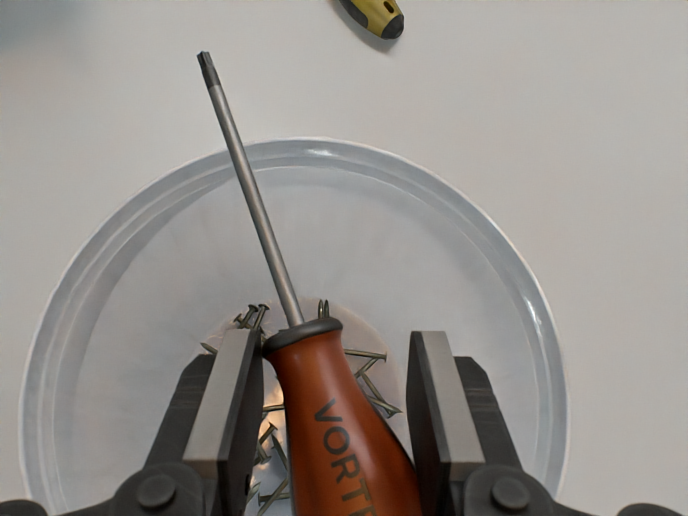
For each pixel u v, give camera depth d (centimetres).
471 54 51.5
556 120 50.0
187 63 47.8
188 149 45.1
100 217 42.4
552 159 48.6
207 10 49.9
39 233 41.4
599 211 47.3
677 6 56.2
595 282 45.1
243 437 9.6
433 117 48.7
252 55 48.8
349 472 9.9
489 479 7.8
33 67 46.0
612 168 48.9
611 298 44.7
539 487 7.7
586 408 41.5
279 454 36.2
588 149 49.3
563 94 51.1
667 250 46.8
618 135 50.2
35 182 42.7
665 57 53.8
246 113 46.8
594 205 47.5
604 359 43.0
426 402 9.6
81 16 48.2
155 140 45.0
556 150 48.9
